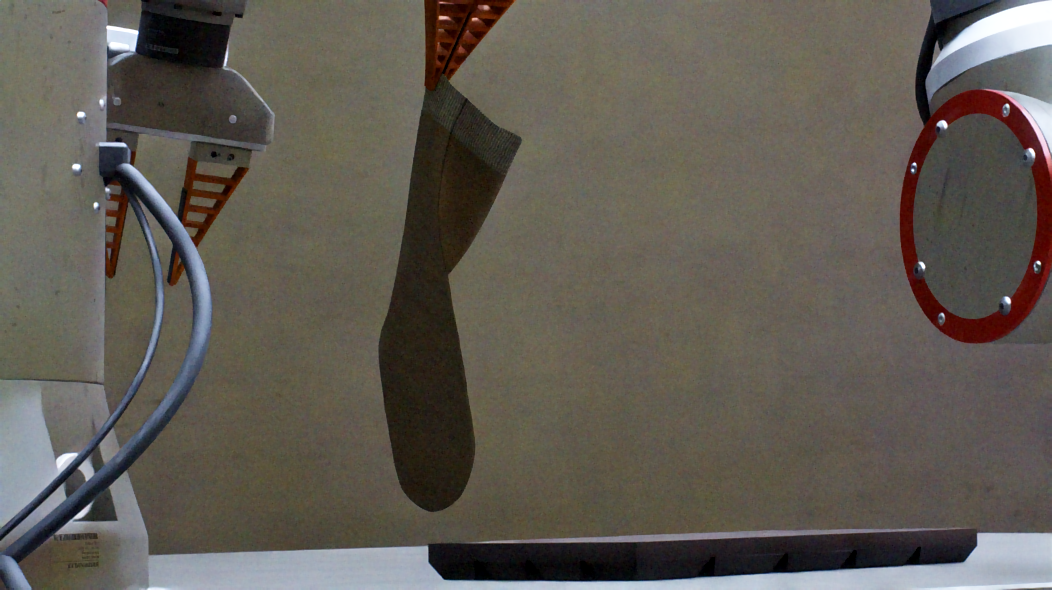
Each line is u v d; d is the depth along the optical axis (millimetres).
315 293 2308
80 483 858
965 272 1147
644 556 1154
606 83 2501
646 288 2493
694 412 2503
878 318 2636
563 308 2441
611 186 2488
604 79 2500
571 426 2429
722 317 2535
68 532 832
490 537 2368
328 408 2300
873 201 2653
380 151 2362
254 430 2260
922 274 1174
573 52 2486
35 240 853
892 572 1205
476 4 1809
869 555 1284
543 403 2416
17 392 841
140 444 815
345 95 2350
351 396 2313
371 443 2317
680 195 2528
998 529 2681
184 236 863
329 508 2287
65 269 863
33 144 857
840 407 2596
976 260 1140
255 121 1729
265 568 1561
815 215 2612
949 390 2672
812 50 2638
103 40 902
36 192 855
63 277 862
